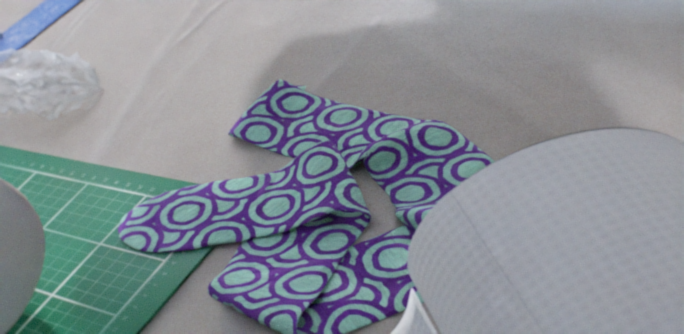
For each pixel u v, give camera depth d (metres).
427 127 0.567
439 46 0.651
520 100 0.583
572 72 0.595
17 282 0.505
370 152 0.548
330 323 0.470
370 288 0.484
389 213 0.529
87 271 0.540
